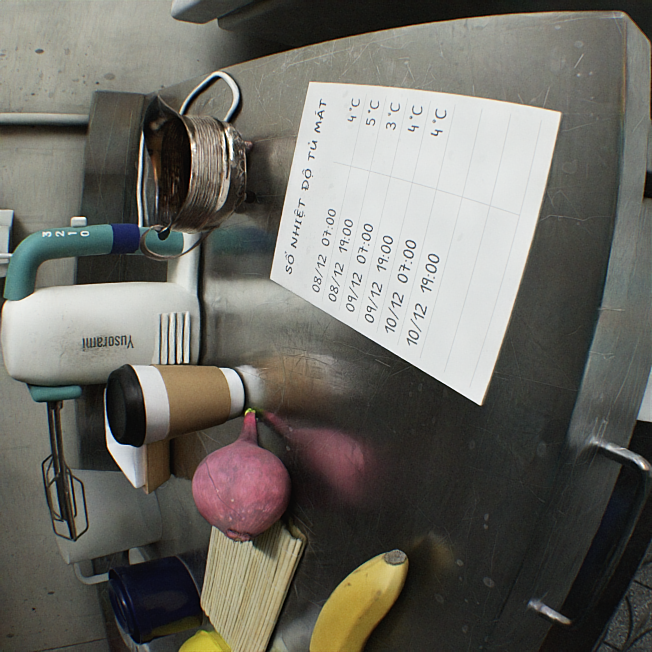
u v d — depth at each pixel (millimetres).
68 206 642
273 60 394
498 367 260
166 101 566
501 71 240
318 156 354
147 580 561
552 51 216
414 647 311
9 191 582
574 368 227
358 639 318
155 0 615
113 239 455
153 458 568
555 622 326
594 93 203
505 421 258
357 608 301
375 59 308
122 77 630
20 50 526
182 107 518
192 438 544
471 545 276
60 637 780
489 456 266
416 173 289
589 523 337
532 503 245
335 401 360
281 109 388
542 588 318
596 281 216
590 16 195
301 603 411
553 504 248
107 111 599
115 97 599
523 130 234
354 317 336
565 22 207
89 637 821
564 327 230
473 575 274
